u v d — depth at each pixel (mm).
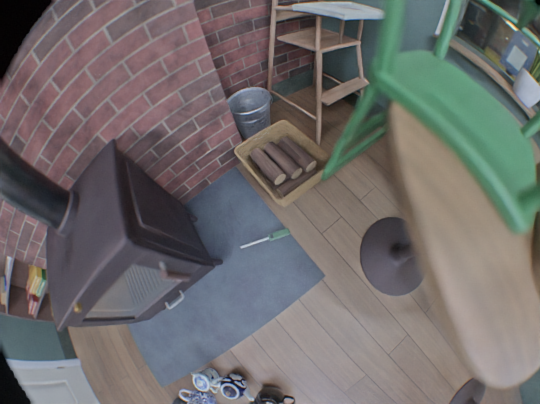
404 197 199
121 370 629
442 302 149
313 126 1192
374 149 1109
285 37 725
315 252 899
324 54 1078
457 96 217
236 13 588
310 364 708
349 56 944
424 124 218
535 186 108
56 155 279
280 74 1119
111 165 349
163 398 597
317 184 1030
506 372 82
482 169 167
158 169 722
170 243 486
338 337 749
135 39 268
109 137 440
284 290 836
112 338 711
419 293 791
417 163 197
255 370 701
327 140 1143
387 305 786
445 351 651
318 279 848
